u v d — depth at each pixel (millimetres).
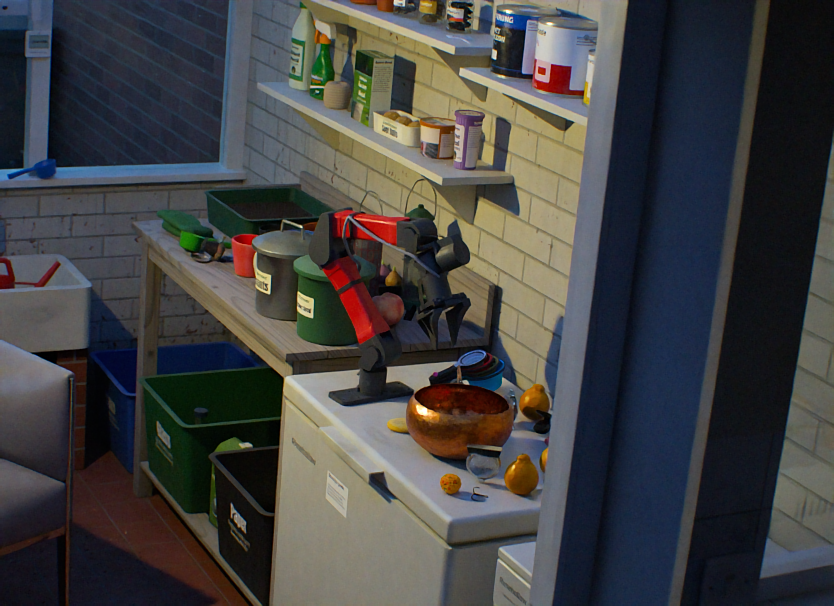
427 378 4043
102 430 5654
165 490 5039
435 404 3709
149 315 5084
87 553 4861
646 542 2244
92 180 5489
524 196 4130
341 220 3809
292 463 3975
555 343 4046
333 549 3795
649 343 2211
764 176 2023
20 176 5413
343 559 3750
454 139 4272
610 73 2141
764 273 2071
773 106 1996
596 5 3793
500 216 4240
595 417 2279
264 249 4213
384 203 4816
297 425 3933
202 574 4806
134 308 5733
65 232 5534
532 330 4137
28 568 4733
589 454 2294
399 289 4546
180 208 5696
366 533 3633
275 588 4125
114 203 5581
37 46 5289
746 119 2000
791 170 2040
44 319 5173
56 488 4276
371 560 3620
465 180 4110
